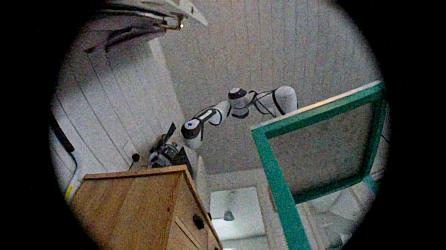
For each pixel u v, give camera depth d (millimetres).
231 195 3198
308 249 165
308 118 359
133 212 400
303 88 1934
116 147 802
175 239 366
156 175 509
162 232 345
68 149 496
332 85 1908
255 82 1884
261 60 1737
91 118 654
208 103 2031
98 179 528
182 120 2076
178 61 1725
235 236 4576
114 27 382
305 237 179
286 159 478
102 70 752
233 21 1508
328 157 481
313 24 1507
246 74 1827
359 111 383
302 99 2022
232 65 1765
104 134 725
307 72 1815
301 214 1950
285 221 206
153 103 1318
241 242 4594
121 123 876
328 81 1877
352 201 3232
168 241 327
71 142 531
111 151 757
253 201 3363
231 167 2749
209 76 1832
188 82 1867
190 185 544
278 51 1681
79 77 598
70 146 501
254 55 1706
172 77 1827
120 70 911
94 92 687
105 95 763
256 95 894
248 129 2284
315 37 1584
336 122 402
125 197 447
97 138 676
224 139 2382
